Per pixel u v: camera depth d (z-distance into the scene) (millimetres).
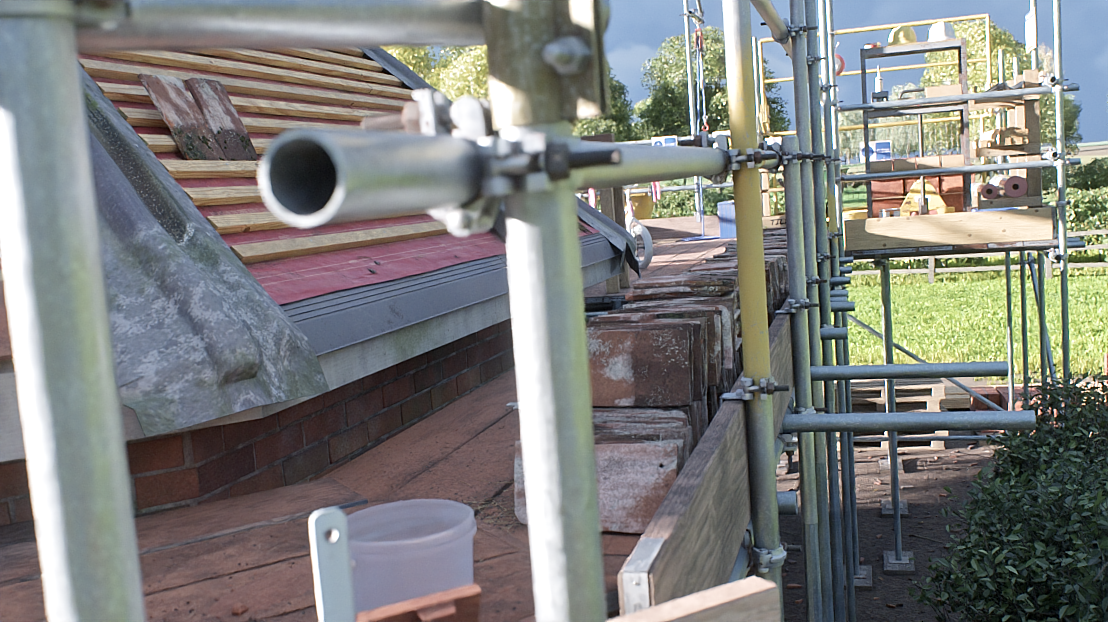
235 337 2056
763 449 2030
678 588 1313
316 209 580
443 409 3154
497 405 3152
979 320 21034
